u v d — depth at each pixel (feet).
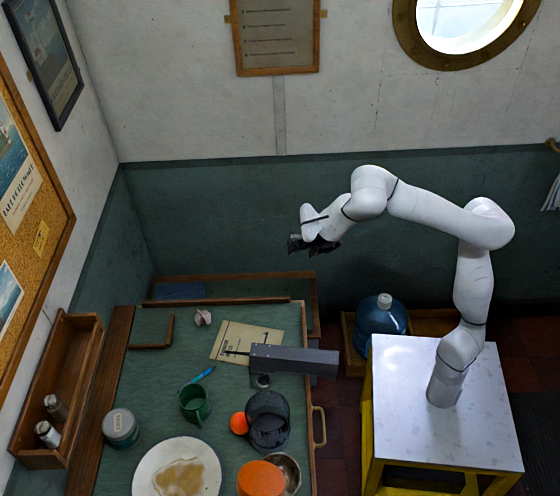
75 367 4.186
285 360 4.558
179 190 6.248
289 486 4.058
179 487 4.165
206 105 5.385
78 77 4.726
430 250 7.054
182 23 4.752
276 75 5.125
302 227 3.606
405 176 6.091
